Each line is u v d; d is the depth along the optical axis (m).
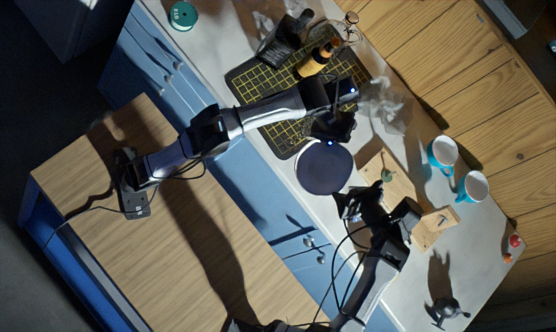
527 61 1.333
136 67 2.242
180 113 2.156
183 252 1.731
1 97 2.657
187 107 2.092
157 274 1.695
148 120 1.861
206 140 1.430
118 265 1.686
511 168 1.776
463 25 1.684
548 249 1.778
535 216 1.772
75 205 1.728
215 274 1.723
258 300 1.715
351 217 1.434
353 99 1.442
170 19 1.909
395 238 1.323
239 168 2.039
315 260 1.932
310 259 1.955
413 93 1.982
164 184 1.796
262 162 1.888
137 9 2.012
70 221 1.709
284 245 2.049
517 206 1.821
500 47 1.611
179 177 1.812
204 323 1.666
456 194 1.873
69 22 2.404
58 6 2.408
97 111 2.711
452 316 1.662
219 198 1.809
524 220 1.820
